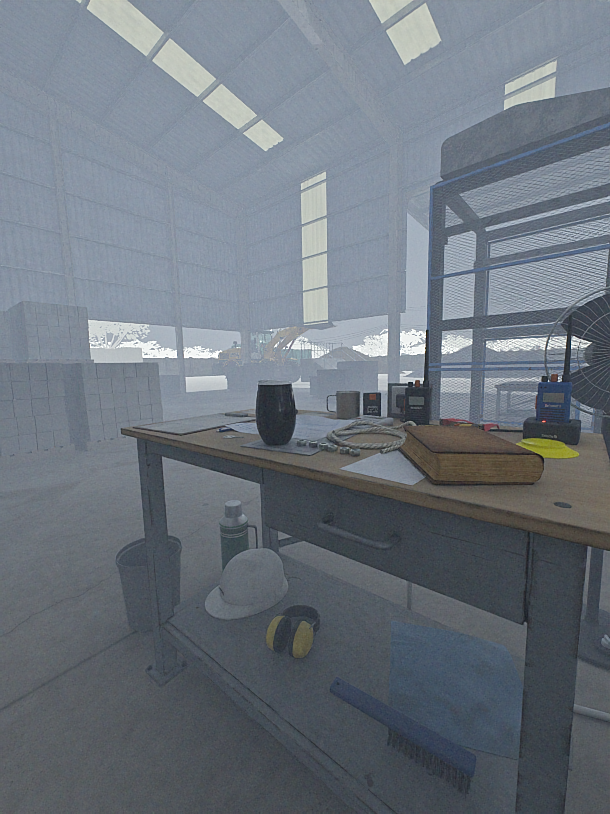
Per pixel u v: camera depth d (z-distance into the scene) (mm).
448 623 1286
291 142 11161
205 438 832
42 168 9904
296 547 1849
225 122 10502
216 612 1095
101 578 1610
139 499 2581
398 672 878
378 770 668
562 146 2310
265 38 7831
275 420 701
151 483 1012
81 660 1156
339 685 781
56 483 2991
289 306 14081
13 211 9489
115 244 11380
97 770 837
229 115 10266
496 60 8179
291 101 9618
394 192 10255
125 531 2074
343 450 654
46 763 854
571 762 827
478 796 625
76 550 1866
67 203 10419
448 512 434
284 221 13759
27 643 1233
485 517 406
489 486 469
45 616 1367
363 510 548
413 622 1048
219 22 7711
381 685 845
